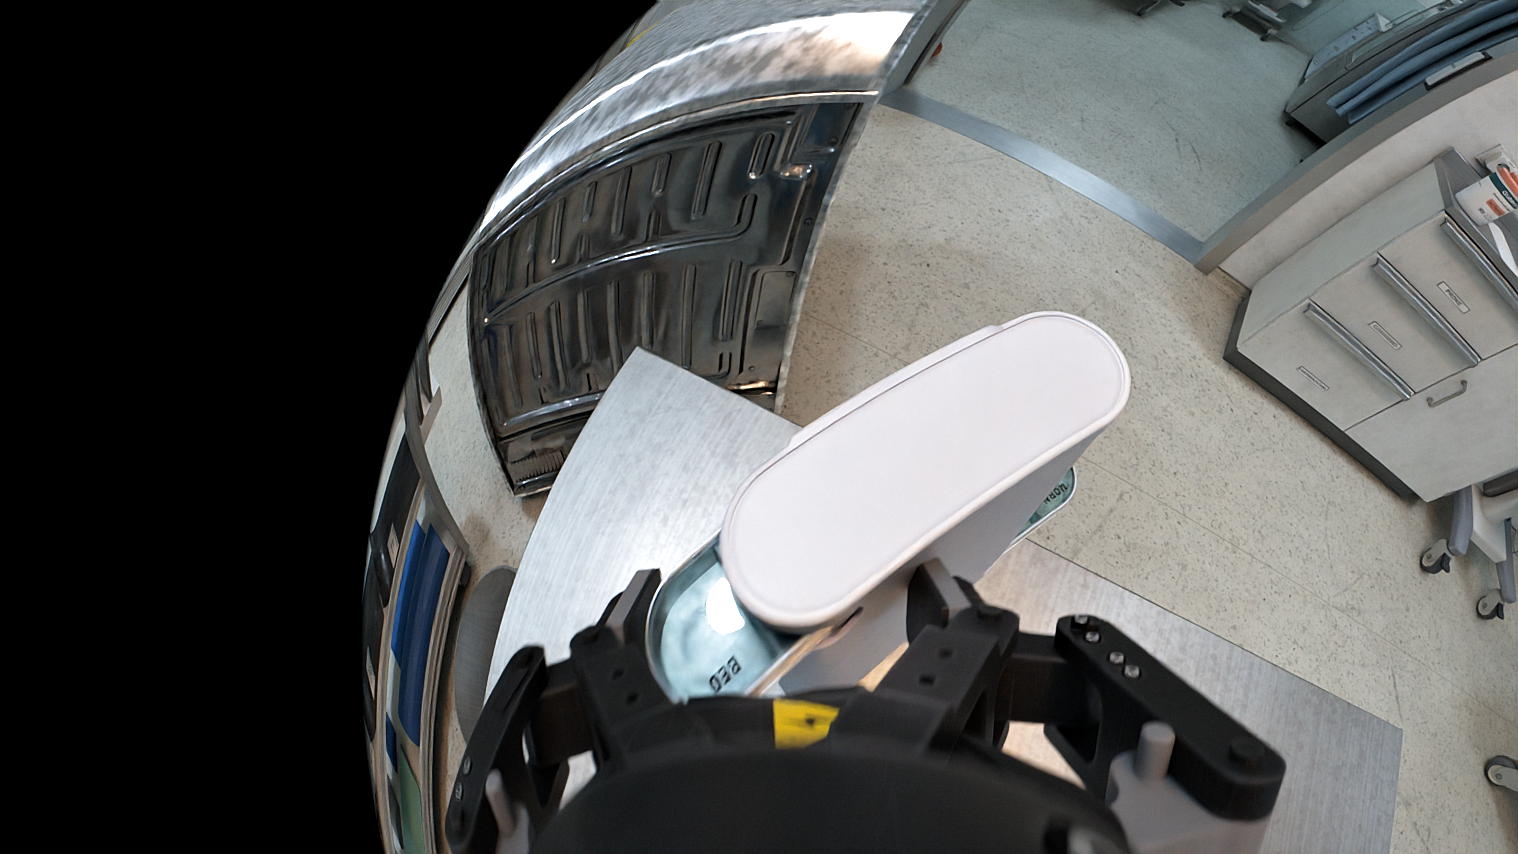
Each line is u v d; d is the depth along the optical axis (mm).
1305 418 2044
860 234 1144
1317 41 3407
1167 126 2015
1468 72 998
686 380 226
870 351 1154
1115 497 1512
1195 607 1599
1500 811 2358
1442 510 2507
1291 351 1715
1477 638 2471
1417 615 2215
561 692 57
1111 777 94
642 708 52
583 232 185
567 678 59
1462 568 2508
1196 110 2193
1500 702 2502
